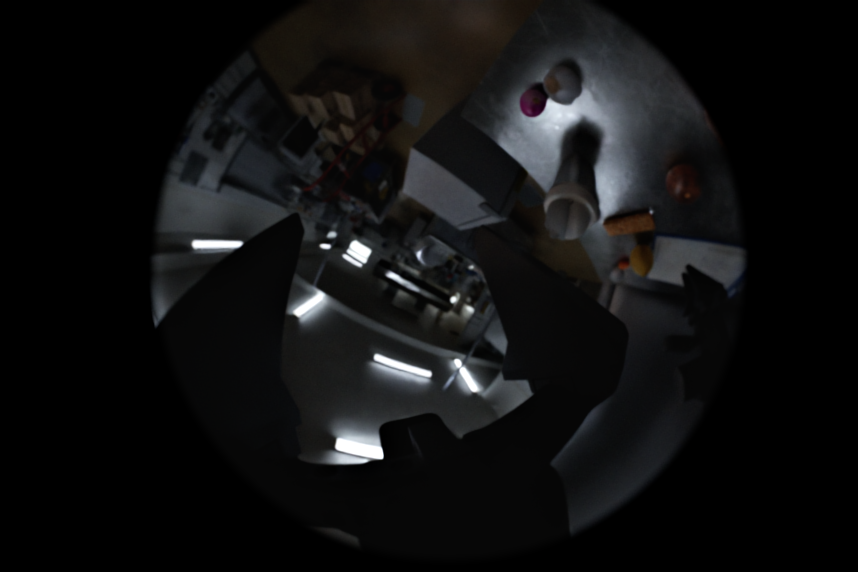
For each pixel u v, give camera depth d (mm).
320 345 1787
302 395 879
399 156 1954
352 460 561
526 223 1987
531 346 55
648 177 97
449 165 491
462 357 4167
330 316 2656
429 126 1198
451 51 426
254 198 1811
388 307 5295
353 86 629
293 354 1252
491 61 429
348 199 2016
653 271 200
